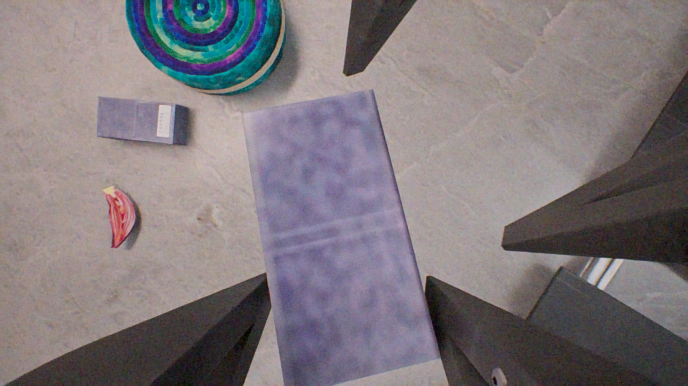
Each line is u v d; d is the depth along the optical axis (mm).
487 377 73
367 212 100
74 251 393
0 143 390
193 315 78
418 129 376
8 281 397
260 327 105
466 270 382
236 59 318
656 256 66
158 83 382
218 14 317
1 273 397
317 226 99
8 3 383
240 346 93
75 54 383
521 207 377
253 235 387
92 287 395
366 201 101
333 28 374
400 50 373
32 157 390
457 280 383
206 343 71
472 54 371
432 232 381
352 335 93
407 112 376
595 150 372
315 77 377
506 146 375
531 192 376
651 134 344
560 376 59
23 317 399
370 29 77
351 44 82
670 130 343
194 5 316
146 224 390
